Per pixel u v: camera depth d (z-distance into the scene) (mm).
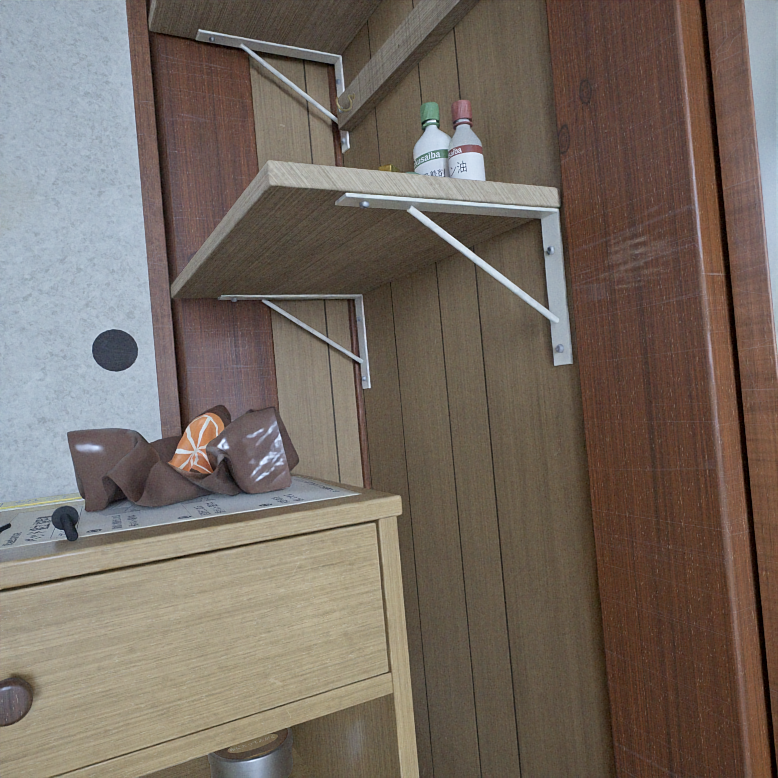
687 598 470
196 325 863
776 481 427
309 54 931
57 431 817
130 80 879
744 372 442
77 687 440
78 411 829
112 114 866
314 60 948
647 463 494
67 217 834
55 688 434
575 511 579
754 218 428
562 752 619
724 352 447
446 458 769
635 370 498
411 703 556
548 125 574
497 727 715
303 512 514
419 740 885
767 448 431
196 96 878
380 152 862
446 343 750
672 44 448
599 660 566
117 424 850
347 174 470
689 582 468
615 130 498
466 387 720
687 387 457
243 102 908
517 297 630
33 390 807
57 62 838
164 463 581
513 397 647
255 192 473
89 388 836
